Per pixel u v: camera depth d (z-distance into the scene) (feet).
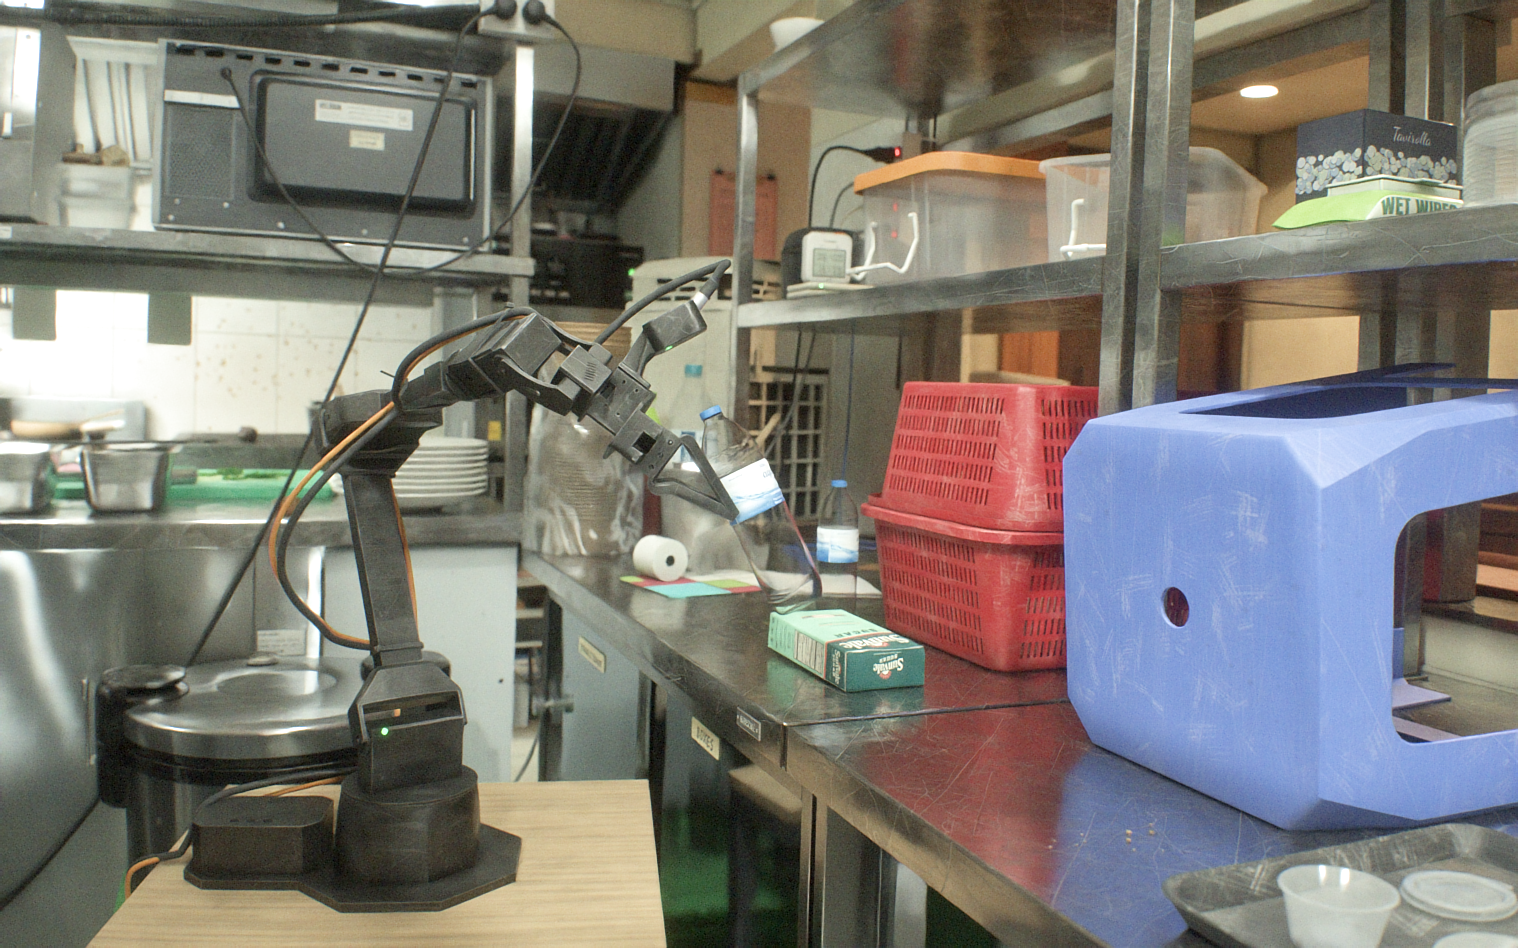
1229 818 2.715
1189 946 2.066
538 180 13.758
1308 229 3.109
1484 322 4.373
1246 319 4.818
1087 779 2.960
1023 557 3.970
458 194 6.622
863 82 6.465
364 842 3.465
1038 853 2.474
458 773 3.708
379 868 3.461
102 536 5.876
